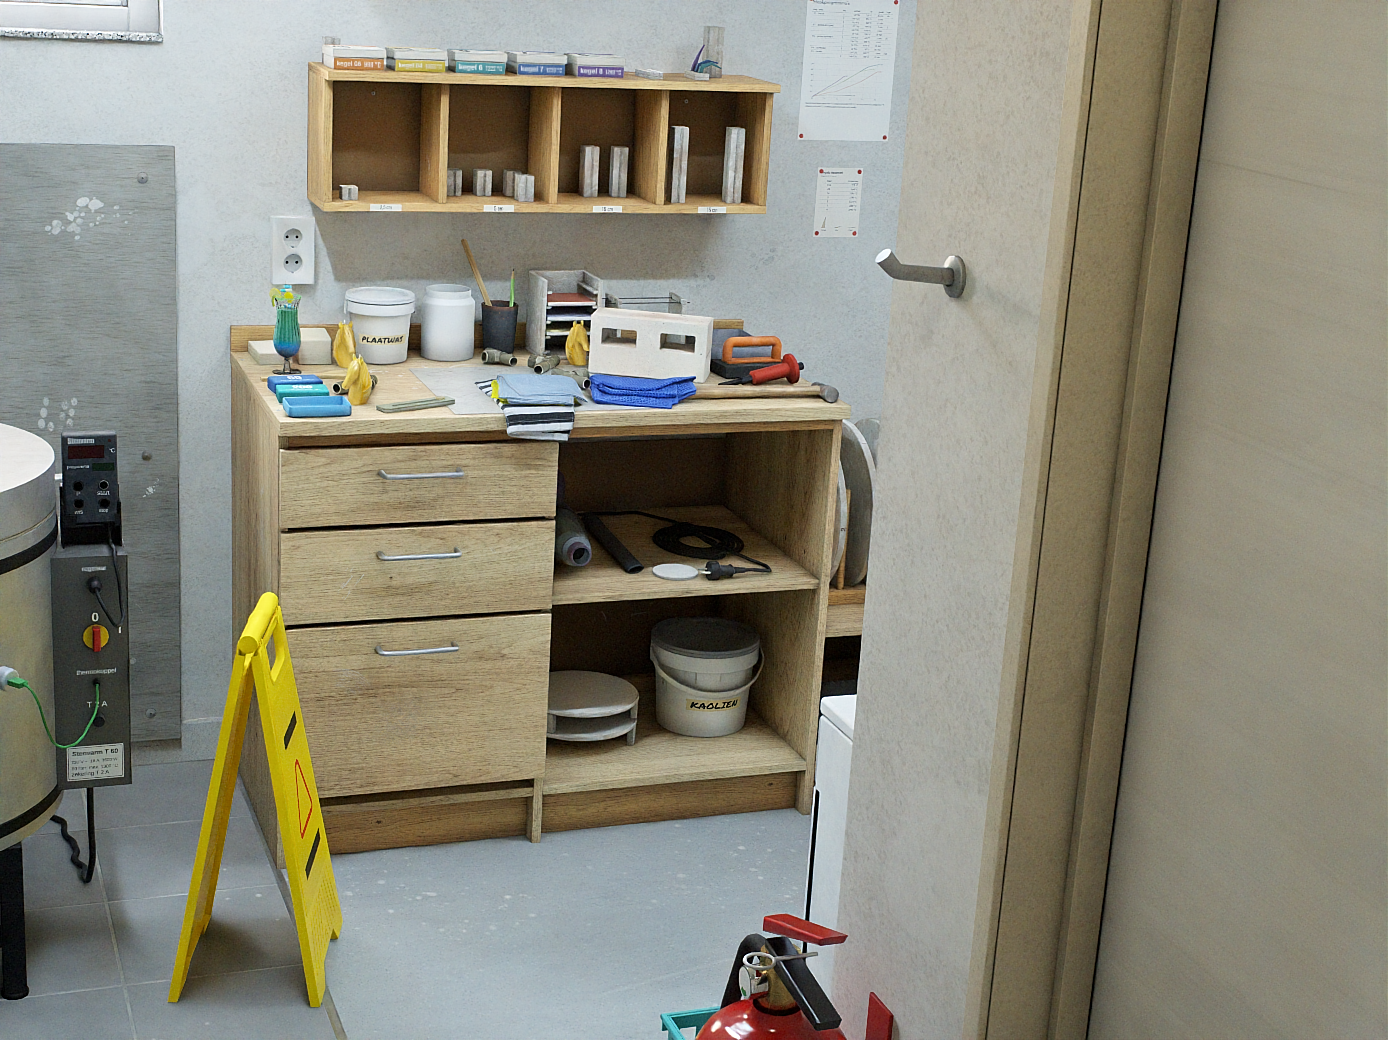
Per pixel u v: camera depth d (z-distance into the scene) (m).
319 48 4.004
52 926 3.608
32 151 3.847
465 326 4.121
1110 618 1.482
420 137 4.113
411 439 3.715
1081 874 1.540
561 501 4.086
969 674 1.568
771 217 4.428
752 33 4.296
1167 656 1.465
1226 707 1.402
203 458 4.155
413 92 4.084
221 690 4.307
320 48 4.004
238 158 4.010
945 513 1.593
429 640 3.816
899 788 1.690
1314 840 1.319
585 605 4.525
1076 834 1.534
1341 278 1.269
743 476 4.446
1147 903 1.504
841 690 4.522
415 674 3.826
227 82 3.963
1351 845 1.285
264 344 4.062
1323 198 1.282
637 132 4.238
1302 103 1.297
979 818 1.564
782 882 3.936
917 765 1.658
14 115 3.848
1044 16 1.423
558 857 3.982
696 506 4.544
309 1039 3.305
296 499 3.652
